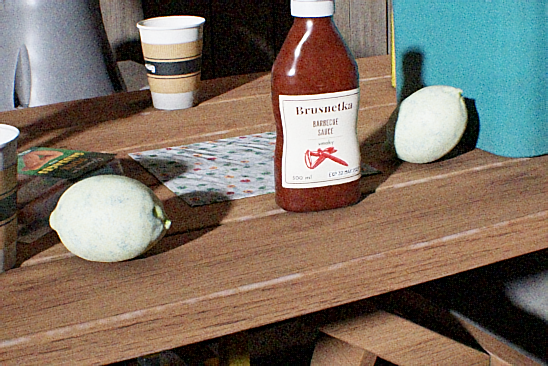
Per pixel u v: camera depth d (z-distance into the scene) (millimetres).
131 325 775
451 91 1072
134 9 2095
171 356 2339
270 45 2261
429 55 1198
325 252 877
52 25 1588
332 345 1957
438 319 1567
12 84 1602
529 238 949
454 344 1410
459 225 926
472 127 1153
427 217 949
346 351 1912
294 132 948
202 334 807
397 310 1657
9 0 1588
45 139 1261
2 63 1614
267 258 869
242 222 955
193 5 2153
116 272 850
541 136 1111
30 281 837
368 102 1379
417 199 998
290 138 951
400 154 1093
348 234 916
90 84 1621
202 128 1280
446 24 1157
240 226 945
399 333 1356
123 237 836
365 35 2372
